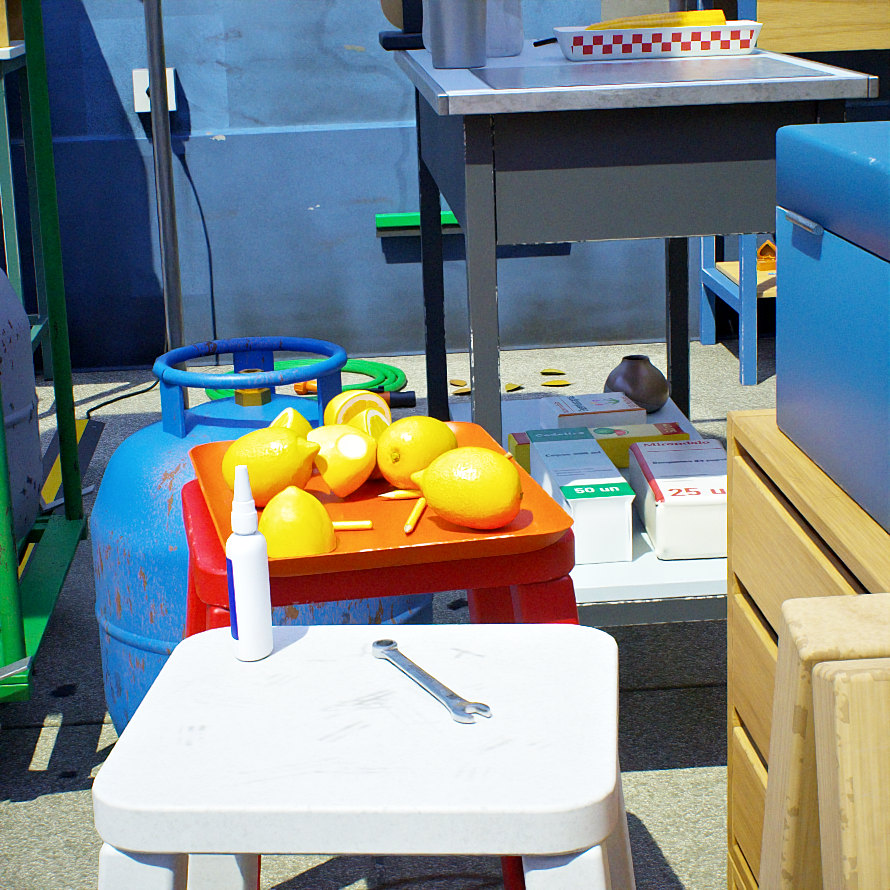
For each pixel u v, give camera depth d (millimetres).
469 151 1906
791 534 1093
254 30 4203
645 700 2389
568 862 1064
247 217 4290
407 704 1197
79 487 2687
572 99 1876
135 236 4283
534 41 2695
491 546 1458
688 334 2811
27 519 2414
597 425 2578
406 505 1603
